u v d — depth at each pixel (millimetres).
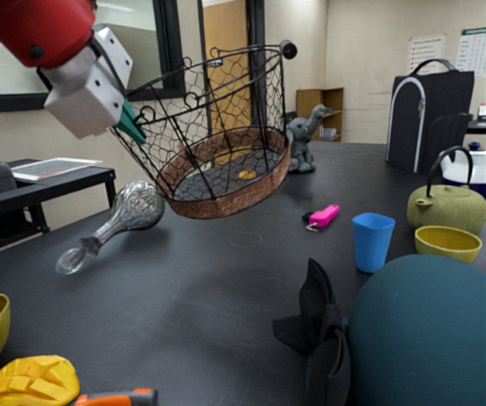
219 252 707
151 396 353
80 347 457
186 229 835
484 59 4077
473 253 522
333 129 4865
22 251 762
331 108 4674
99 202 1837
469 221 642
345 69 4945
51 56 291
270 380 389
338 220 837
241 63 3354
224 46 3384
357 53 4790
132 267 664
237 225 842
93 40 312
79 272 655
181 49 2231
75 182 991
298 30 3962
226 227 834
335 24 4818
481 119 3699
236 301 539
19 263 705
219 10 3284
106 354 442
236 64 3384
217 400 367
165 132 2221
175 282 603
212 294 562
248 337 459
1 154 1383
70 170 1116
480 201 651
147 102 2047
